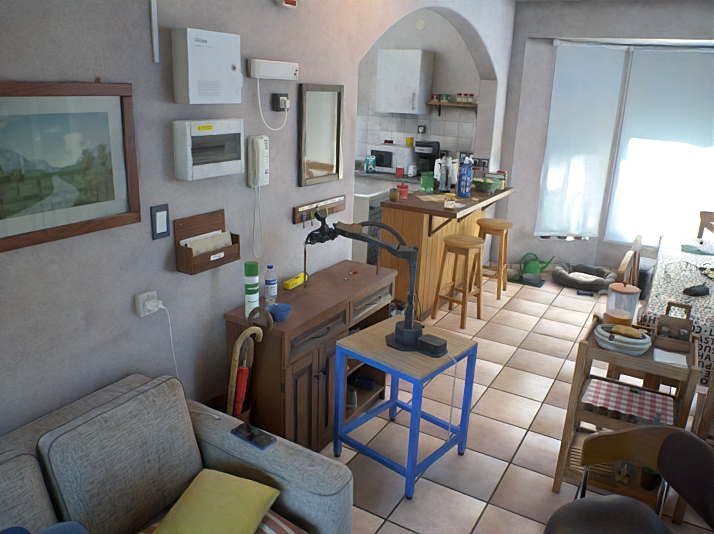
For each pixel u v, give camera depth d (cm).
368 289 277.4
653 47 496.4
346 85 288.9
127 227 189.3
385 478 260.1
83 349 182.8
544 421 310.5
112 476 156.5
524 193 549.2
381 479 259.3
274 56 237.1
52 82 155.2
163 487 172.0
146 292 199.8
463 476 263.3
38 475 141.3
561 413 318.9
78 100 164.4
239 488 159.4
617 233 555.4
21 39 147.3
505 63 506.0
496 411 319.1
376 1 298.5
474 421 308.5
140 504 164.3
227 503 153.4
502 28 482.0
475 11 421.8
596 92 520.6
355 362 293.5
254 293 230.1
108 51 170.5
